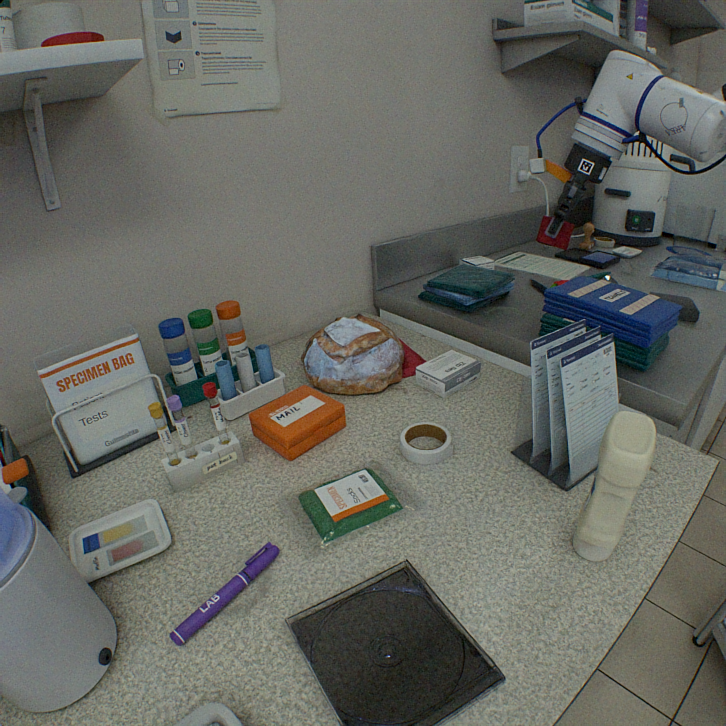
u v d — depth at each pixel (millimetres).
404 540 442
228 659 335
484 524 453
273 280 811
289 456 554
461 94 932
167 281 683
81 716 281
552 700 289
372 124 818
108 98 521
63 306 588
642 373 615
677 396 557
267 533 458
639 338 599
